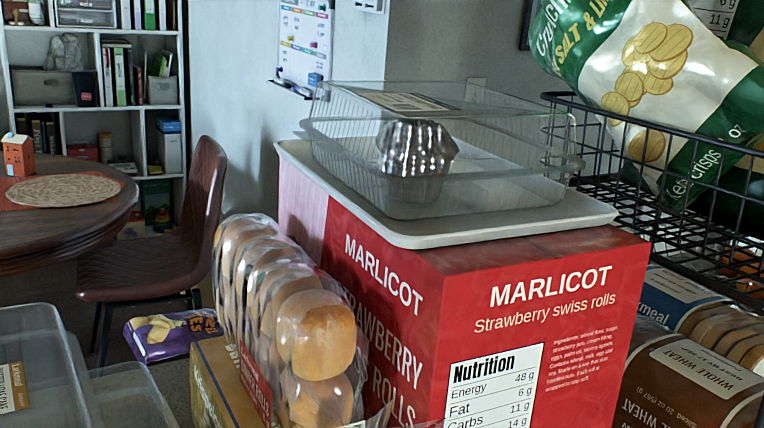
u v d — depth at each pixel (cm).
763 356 68.7
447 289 43.9
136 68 343.5
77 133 364.2
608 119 65.4
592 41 64.0
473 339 46.5
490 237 49.5
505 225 52.3
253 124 278.7
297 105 237.1
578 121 227.4
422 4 182.5
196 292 239.0
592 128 232.0
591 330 52.3
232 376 61.6
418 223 51.3
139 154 364.6
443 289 43.8
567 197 60.0
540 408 52.5
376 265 52.1
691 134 56.6
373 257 52.4
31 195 224.3
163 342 69.2
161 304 316.6
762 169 61.8
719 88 54.9
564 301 49.7
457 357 46.4
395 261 49.3
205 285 306.0
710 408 59.2
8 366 50.0
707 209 68.3
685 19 57.4
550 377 51.8
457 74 195.9
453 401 47.7
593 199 58.0
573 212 56.6
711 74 55.0
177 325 71.8
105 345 232.6
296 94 219.8
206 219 230.0
